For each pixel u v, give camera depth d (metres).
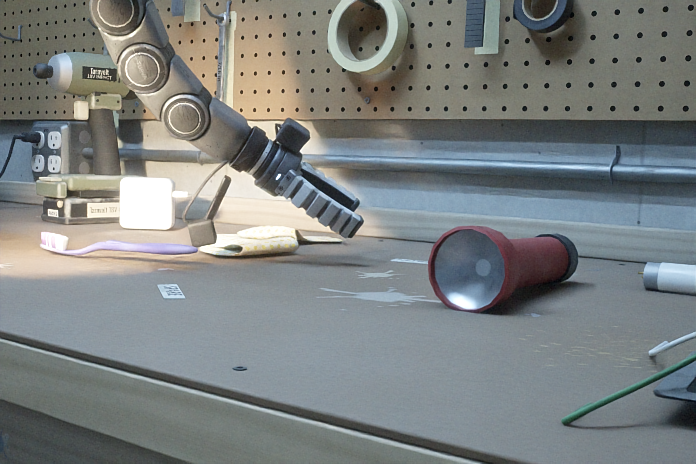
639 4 0.900
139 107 1.358
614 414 0.371
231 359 0.451
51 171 1.430
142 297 0.627
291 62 1.175
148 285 0.682
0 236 1.004
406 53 1.069
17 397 0.495
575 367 0.453
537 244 0.688
